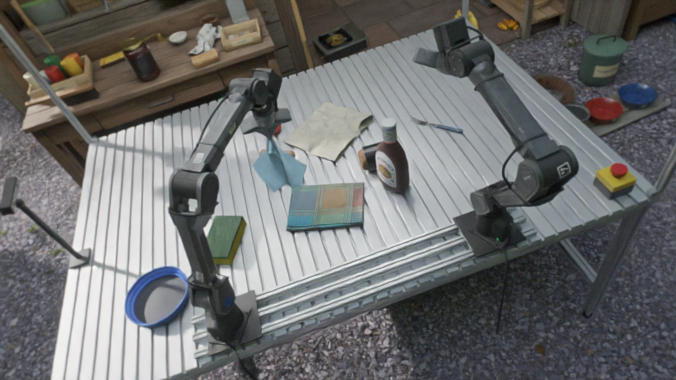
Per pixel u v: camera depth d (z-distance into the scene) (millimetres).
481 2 3402
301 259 1266
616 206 1183
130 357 1145
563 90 2437
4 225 2690
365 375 1726
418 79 1706
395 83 1713
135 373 1114
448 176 1356
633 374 1574
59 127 1903
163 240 1392
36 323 2176
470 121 1498
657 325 1662
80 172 2083
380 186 1378
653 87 2495
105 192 1594
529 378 1629
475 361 1696
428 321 1827
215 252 1273
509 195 938
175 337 1160
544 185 786
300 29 2096
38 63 2070
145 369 1116
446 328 1806
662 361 1589
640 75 2572
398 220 1280
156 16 2125
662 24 2848
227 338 1072
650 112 2329
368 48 3272
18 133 3384
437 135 1484
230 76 1988
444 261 1144
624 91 2428
